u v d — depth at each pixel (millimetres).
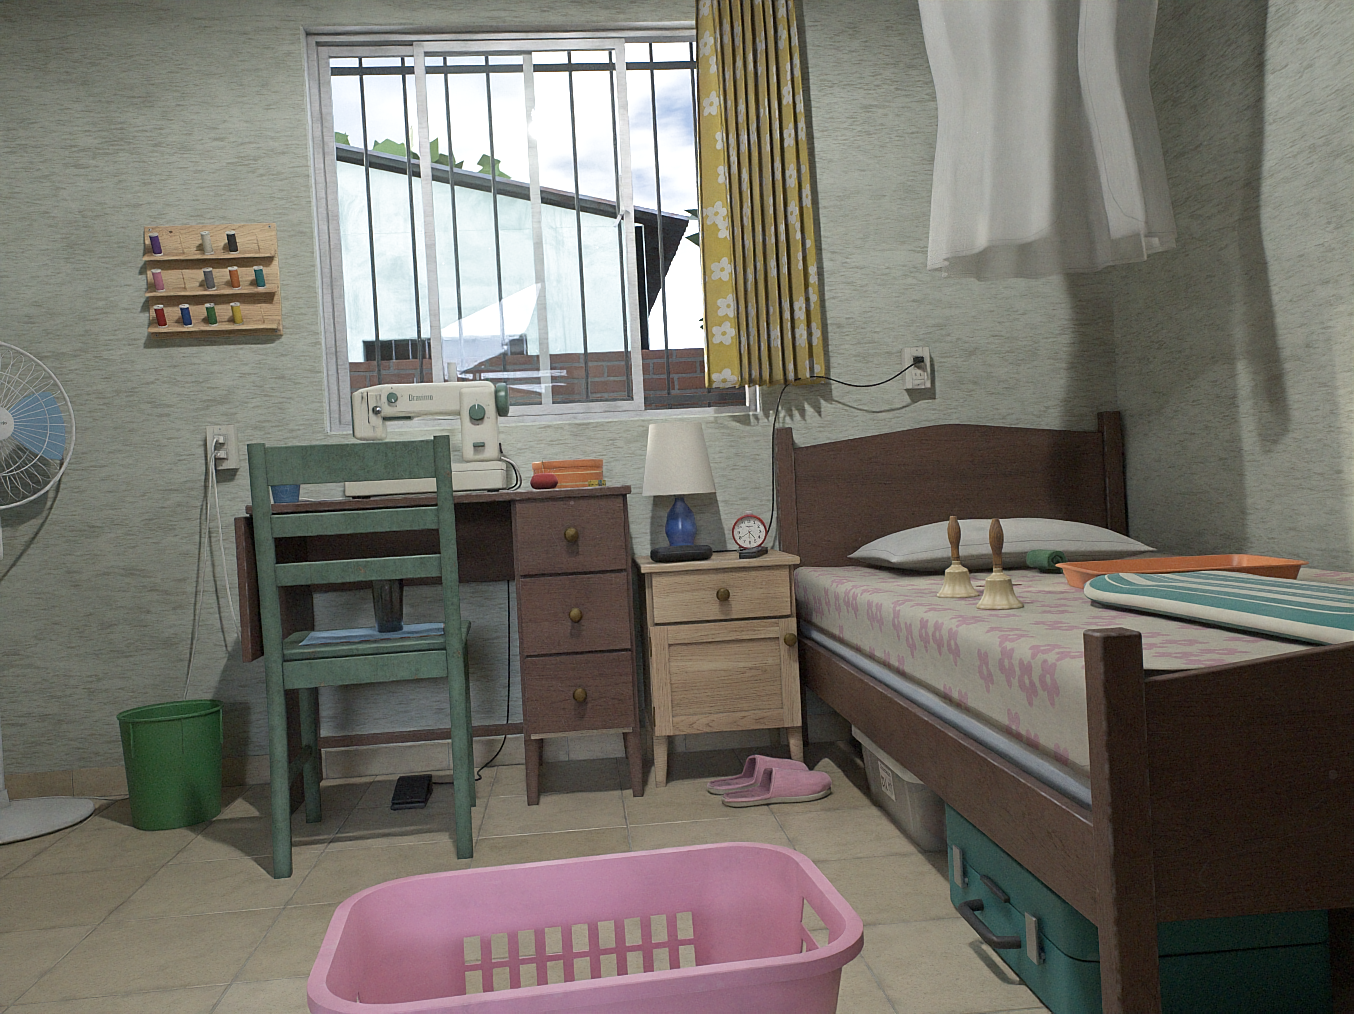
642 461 3162
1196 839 1270
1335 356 2351
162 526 3050
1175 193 2919
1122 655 1247
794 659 2821
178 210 3043
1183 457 2946
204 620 3063
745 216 3100
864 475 3172
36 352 3016
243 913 2101
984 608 1995
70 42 3014
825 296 3201
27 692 3026
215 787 2767
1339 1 2290
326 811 2768
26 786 3022
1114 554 2731
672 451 2956
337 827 2625
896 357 3222
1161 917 1268
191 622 3060
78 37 3015
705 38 3072
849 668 2471
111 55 3023
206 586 3062
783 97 3110
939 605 2062
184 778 2693
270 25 3058
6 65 3000
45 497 3023
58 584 3029
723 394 3347
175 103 3039
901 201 3217
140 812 2692
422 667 2361
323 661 2329
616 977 1106
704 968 1115
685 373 6079
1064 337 3264
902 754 2076
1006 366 3250
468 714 2728
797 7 3183
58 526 3027
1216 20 2706
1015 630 1682
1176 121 2898
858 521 3173
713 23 3048
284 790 2300
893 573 2841
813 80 3190
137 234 3035
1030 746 1543
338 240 3157
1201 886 1271
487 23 3112
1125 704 1248
